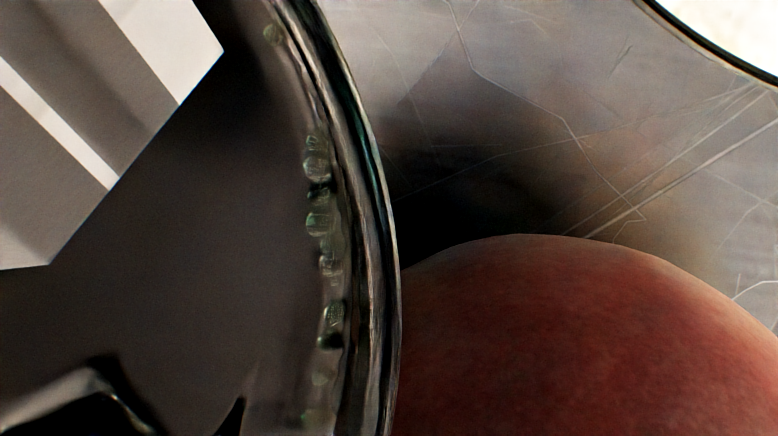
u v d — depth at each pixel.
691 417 0.213
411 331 0.221
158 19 0.081
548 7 0.261
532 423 0.209
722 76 0.266
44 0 0.072
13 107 0.076
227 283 0.142
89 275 0.141
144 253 0.140
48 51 0.075
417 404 0.213
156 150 0.138
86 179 0.085
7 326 0.141
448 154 0.266
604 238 0.272
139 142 0.088
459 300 0.223
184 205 0.140
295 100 0.138
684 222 0.272
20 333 0.141
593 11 0.262
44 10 0.073
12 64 0.073
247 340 0.143
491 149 0.267
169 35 0.083
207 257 0.141
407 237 0.269
